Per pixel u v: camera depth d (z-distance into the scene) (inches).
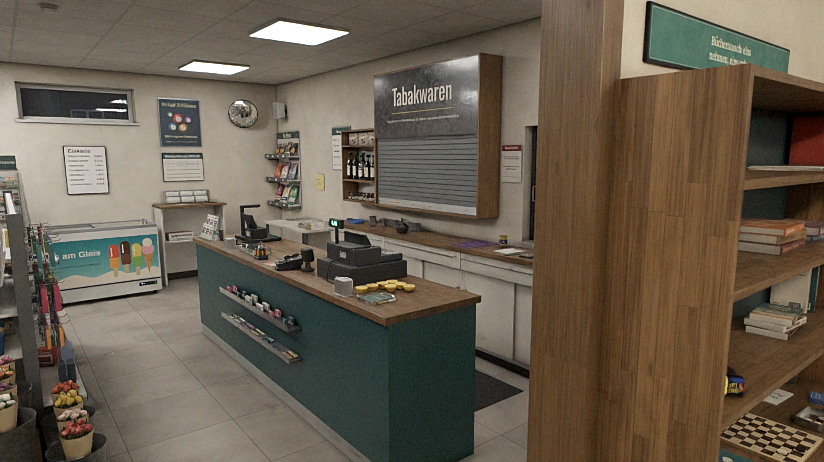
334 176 259.81
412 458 104.75
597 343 52.34
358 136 228.37
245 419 131.45
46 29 168.85
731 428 66.66
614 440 52.72
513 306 155.04
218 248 168.14
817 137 75.48
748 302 76.94
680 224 45.52
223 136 287.51
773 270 52.21
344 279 111.44
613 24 47.64
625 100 48.39
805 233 64.85
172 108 269.30
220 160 288.03
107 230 234.86
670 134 45.46
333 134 255.42
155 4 141.18
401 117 195.58
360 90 234.31
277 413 134.47
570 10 49.26
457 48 183.71
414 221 212.43
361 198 229.74
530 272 147.51
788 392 77.21
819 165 68.28
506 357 159.23
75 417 90.67
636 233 48.78
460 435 112.78
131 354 174.59
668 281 46.83
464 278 170.67
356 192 231.52
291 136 290.92
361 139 226.58
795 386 79.74
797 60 79.29
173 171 272.96
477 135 165.64
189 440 121.82
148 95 262.34
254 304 146.50
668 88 45.22
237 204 296.76
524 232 169.39
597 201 49.39
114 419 131.60
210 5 142.24
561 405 54.50
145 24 162.70
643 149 47.49
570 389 53.41
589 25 47.87
